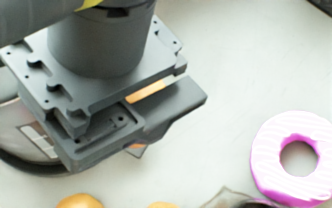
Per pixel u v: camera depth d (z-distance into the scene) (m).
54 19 0.264
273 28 0.700
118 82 0.344
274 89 0.683
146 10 0.315
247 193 0.658
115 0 0.295
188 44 0.703
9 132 0.543
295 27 0.698
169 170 0.670
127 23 0.312
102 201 0.667
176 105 0.372
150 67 0.355
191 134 0.678
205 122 0.680
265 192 0.630
